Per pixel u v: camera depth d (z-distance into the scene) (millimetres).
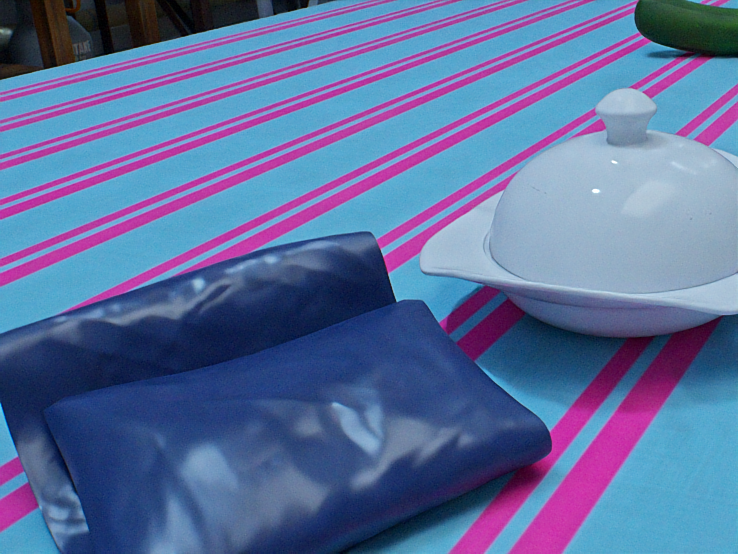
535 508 313
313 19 1164
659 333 404
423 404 315
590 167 407
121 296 339
